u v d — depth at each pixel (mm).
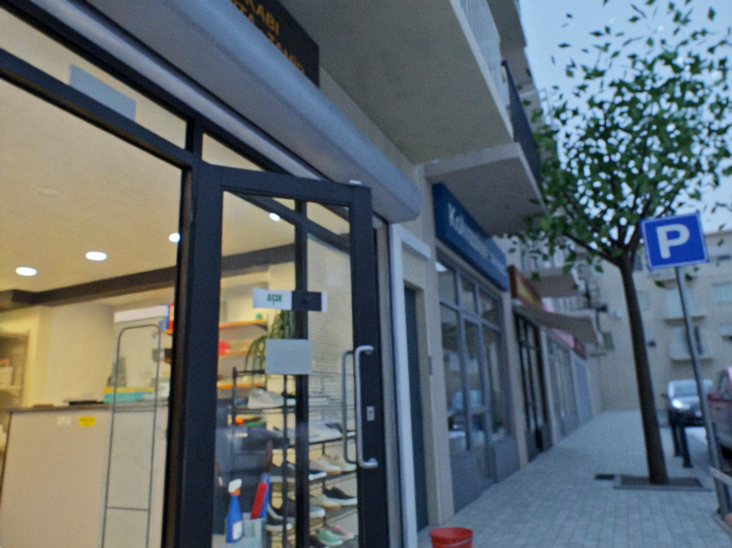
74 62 2101
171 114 2494
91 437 3352
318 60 3432
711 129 5764
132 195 3405
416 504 4438
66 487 3357
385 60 3705
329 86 3811
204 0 2018
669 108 5885
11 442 3683
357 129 3195
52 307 6075
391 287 4079
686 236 4921
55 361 6023
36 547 3362
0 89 2257
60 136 2654
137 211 3678
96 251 4547
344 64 3733
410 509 3723
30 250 4454
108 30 1964
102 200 3467
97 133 2638
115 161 2938
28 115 2459
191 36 2008
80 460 3352
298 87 2597
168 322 6052
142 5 1847
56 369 6020
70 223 3861
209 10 2038
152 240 4310
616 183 6284
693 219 4925
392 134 4727
